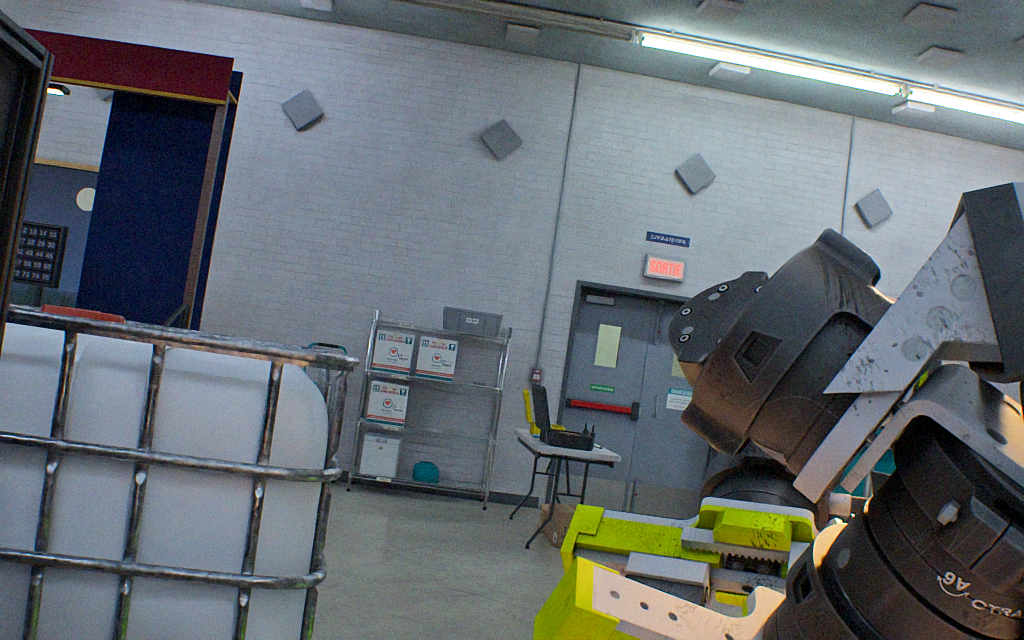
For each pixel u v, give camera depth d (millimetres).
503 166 8366
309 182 8196
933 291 225
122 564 1610
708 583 428
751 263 8550
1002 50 6623
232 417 1699
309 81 8230
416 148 8298
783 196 8606
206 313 8065
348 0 7673
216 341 1655
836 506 456
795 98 8489
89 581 1624
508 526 7062
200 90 5922
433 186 8299
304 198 8186
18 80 1088
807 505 440
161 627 1655
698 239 8511
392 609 4249
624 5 6989
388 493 7845
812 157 8650
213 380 1715
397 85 8304
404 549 5645
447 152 8323
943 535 217
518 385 8300
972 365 283
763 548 422
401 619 4106
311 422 1769
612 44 7857
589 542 456
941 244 225
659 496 8626
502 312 8313
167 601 1659
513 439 8277
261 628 1710
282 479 1691
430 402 8221
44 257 5501
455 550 5848
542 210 8383
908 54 7015
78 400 1626
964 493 219
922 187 8748
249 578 1668
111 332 1615
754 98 8619
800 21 6756
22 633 1591
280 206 8163
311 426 1768
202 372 1719
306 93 8158
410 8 7677
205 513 1680
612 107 8484
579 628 266
